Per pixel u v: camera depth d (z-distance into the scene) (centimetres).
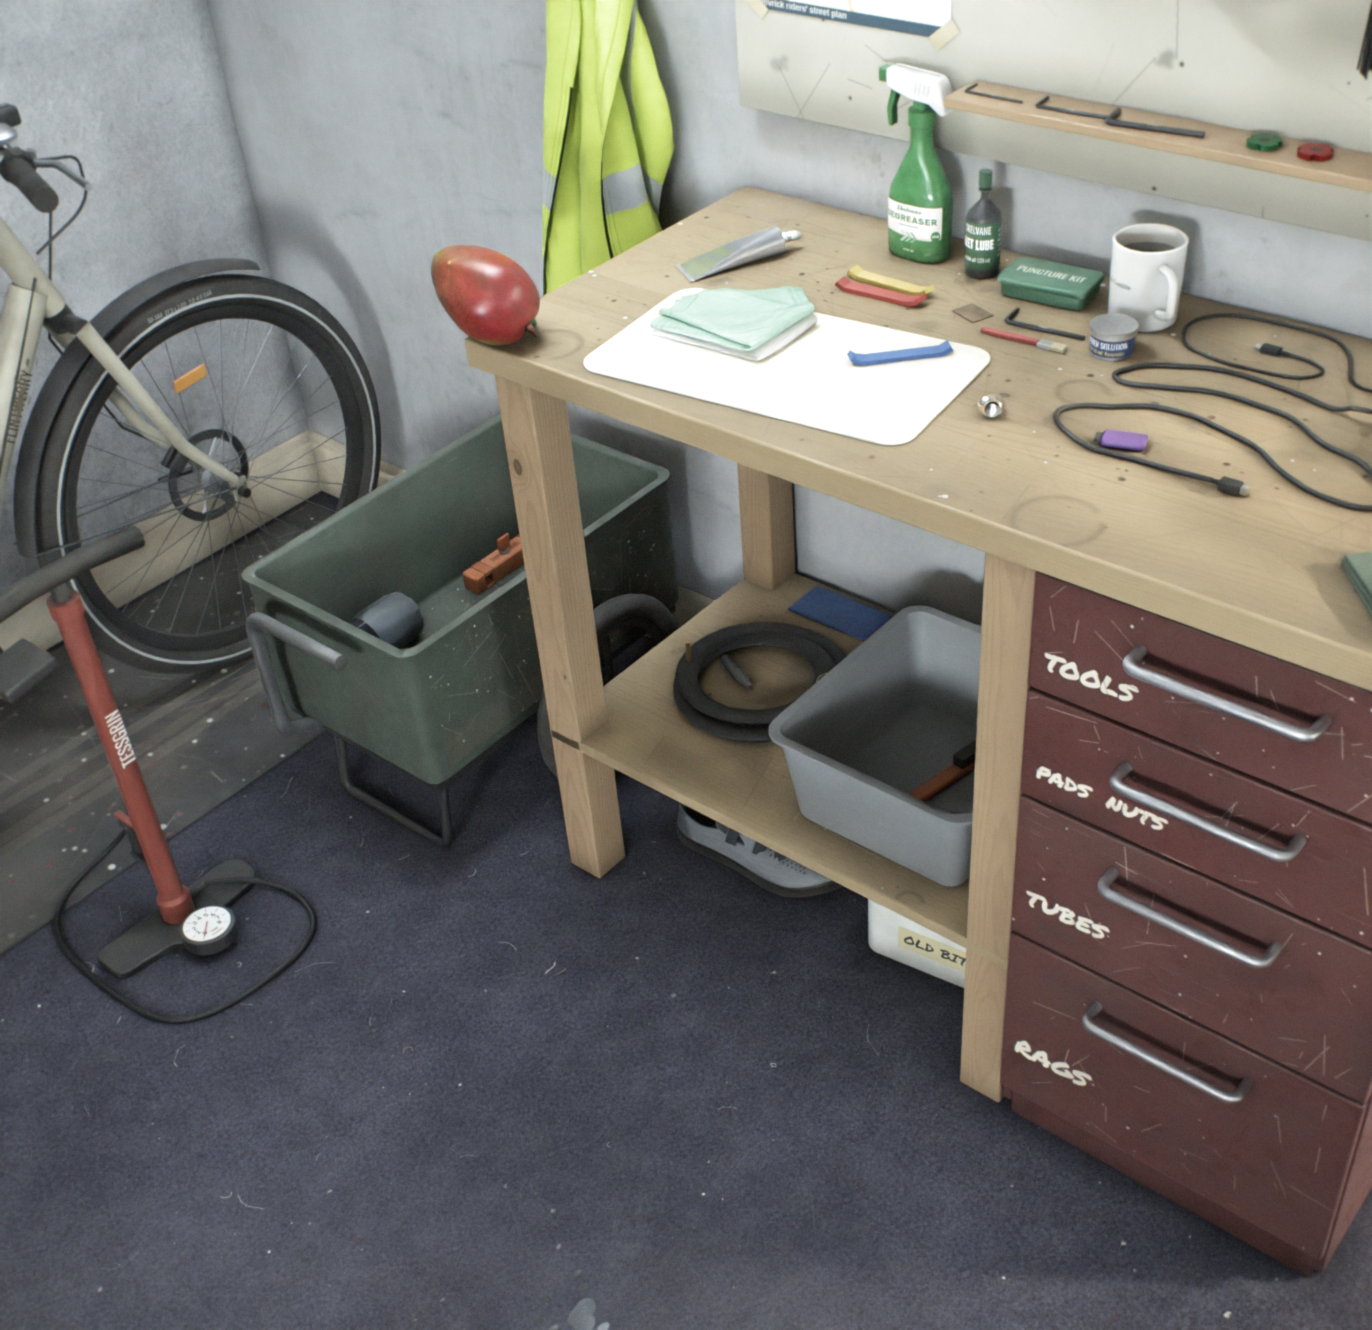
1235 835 156.4
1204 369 179.4
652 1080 219.8
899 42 198.3
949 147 201.4
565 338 195.7
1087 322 190.2
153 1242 205.3
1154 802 160.7
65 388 249.1
